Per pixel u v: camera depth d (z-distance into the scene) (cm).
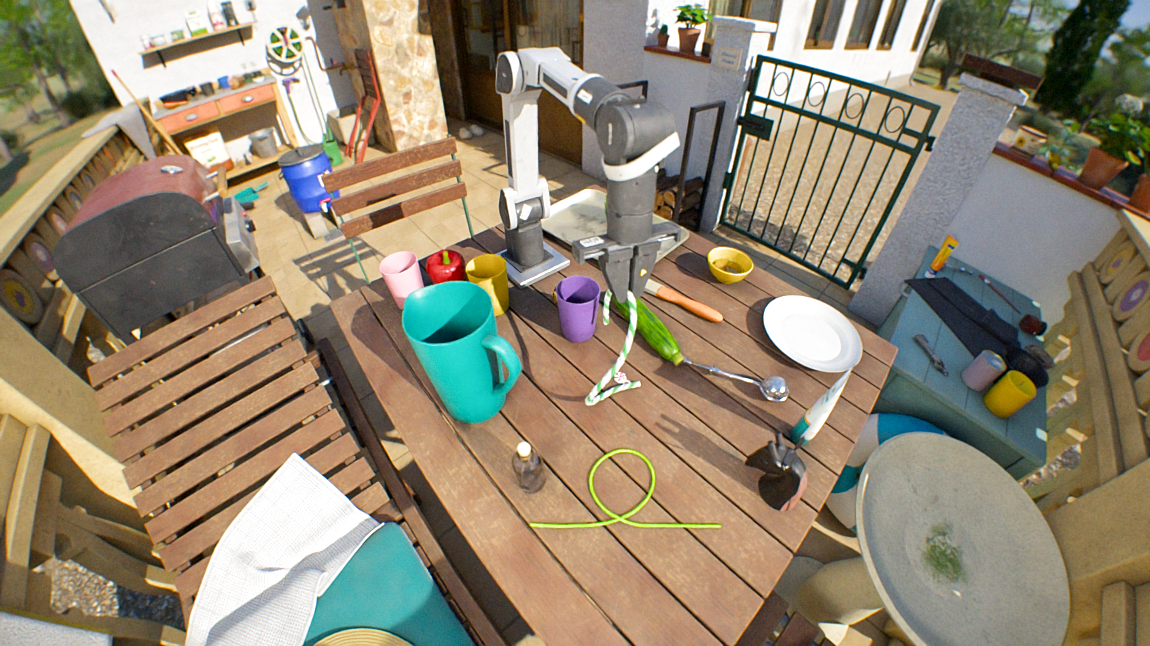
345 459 86.4
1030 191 105.6
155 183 76.5
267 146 296.5
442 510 114.8
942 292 112.9
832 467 51.9
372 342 68.9
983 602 45.3
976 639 40.8
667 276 84.2
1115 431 54.7
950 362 92.1
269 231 238.6
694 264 87.6
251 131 303.2
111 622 49.3
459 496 49.2
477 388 51.2
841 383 44.5
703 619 38.7
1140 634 29.2
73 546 50.7
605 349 68.8
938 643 40.4
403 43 269.2
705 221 232.1
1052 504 65.0
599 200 108.4
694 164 217.9
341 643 59.8
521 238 78.5
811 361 65.2
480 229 234.6
